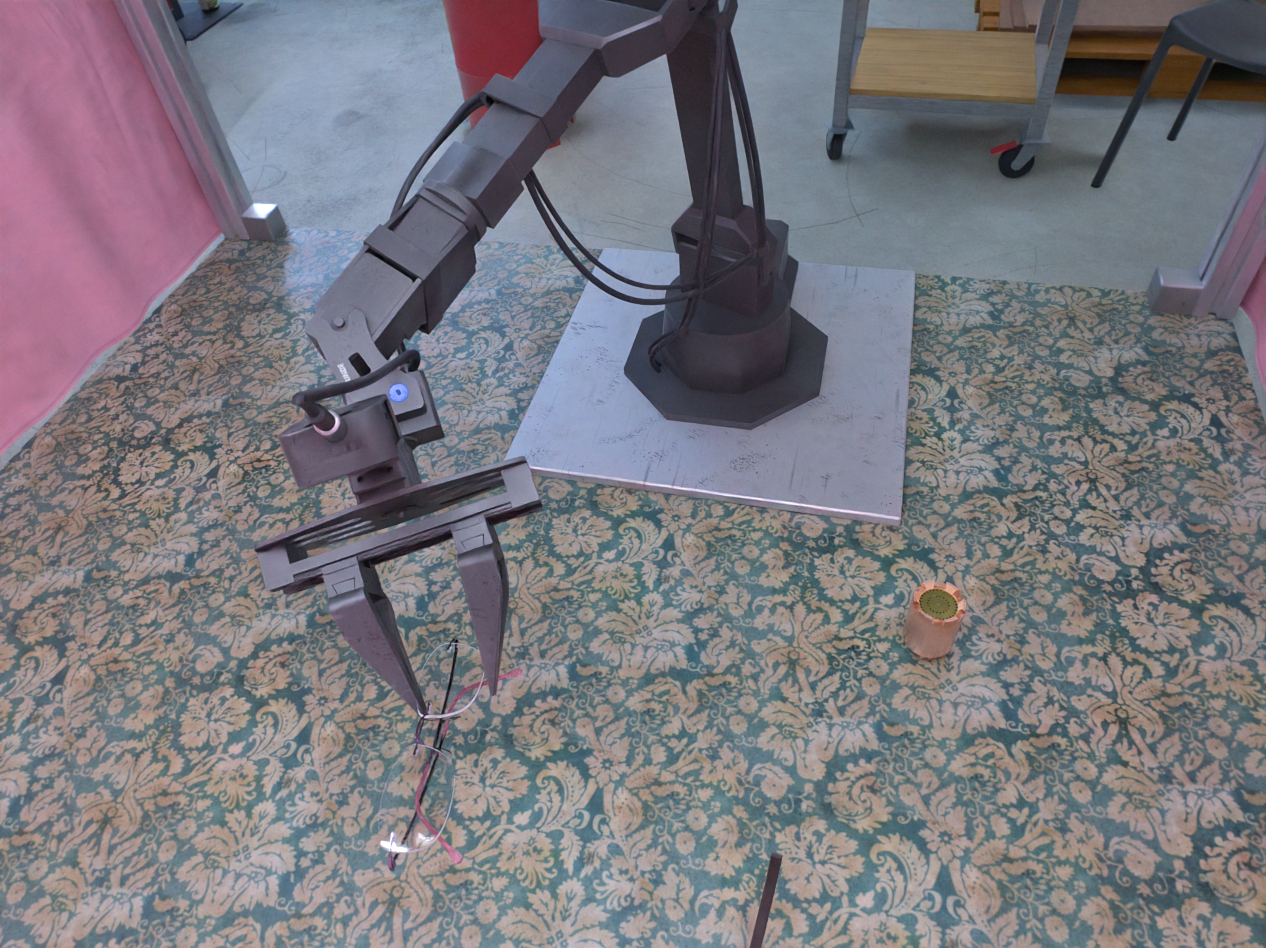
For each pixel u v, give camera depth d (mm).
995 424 851
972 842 591
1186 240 2338
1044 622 699
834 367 909
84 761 690
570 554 788
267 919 596
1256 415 829
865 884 579
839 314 967
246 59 3807
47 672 750
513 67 2752
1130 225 2406
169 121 1111
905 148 2792
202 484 891
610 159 2908
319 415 351
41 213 948
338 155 3103
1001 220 2474
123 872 627
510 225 2682
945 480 809
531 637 732
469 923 584
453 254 512
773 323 841
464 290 1082
